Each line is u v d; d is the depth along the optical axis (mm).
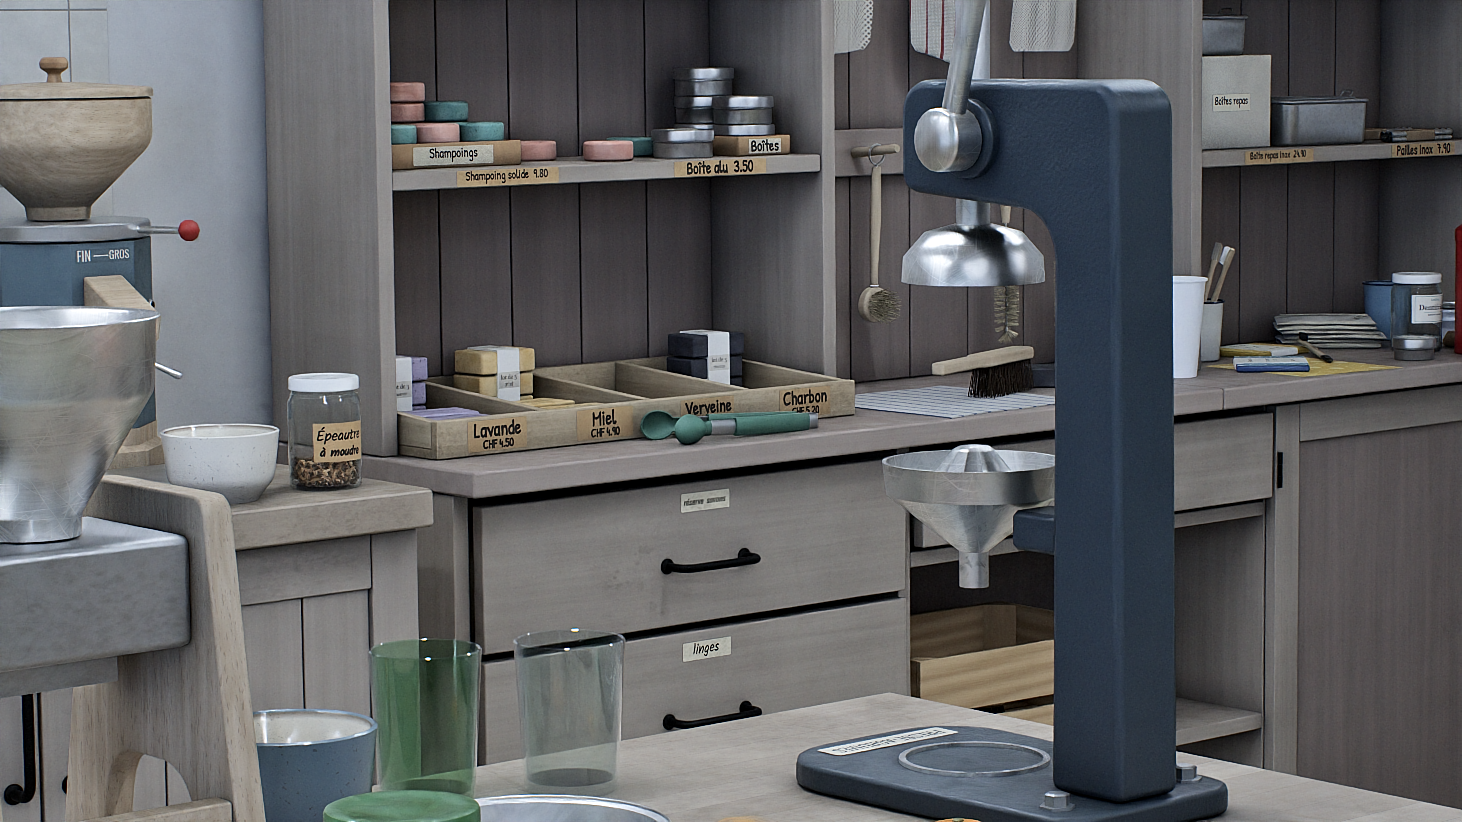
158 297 4067
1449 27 5336
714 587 4122
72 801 1918
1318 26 5338
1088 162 1983
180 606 1796
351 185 3989
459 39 4279
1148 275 1992
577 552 3981
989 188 2047
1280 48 5284
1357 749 4949
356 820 1558
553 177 4117
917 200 4810
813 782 2125
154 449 3756
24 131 3640
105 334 1737
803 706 4230
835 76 4692
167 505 1814
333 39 3994
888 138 4740
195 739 1811
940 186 2079
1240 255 5261
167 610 1791
